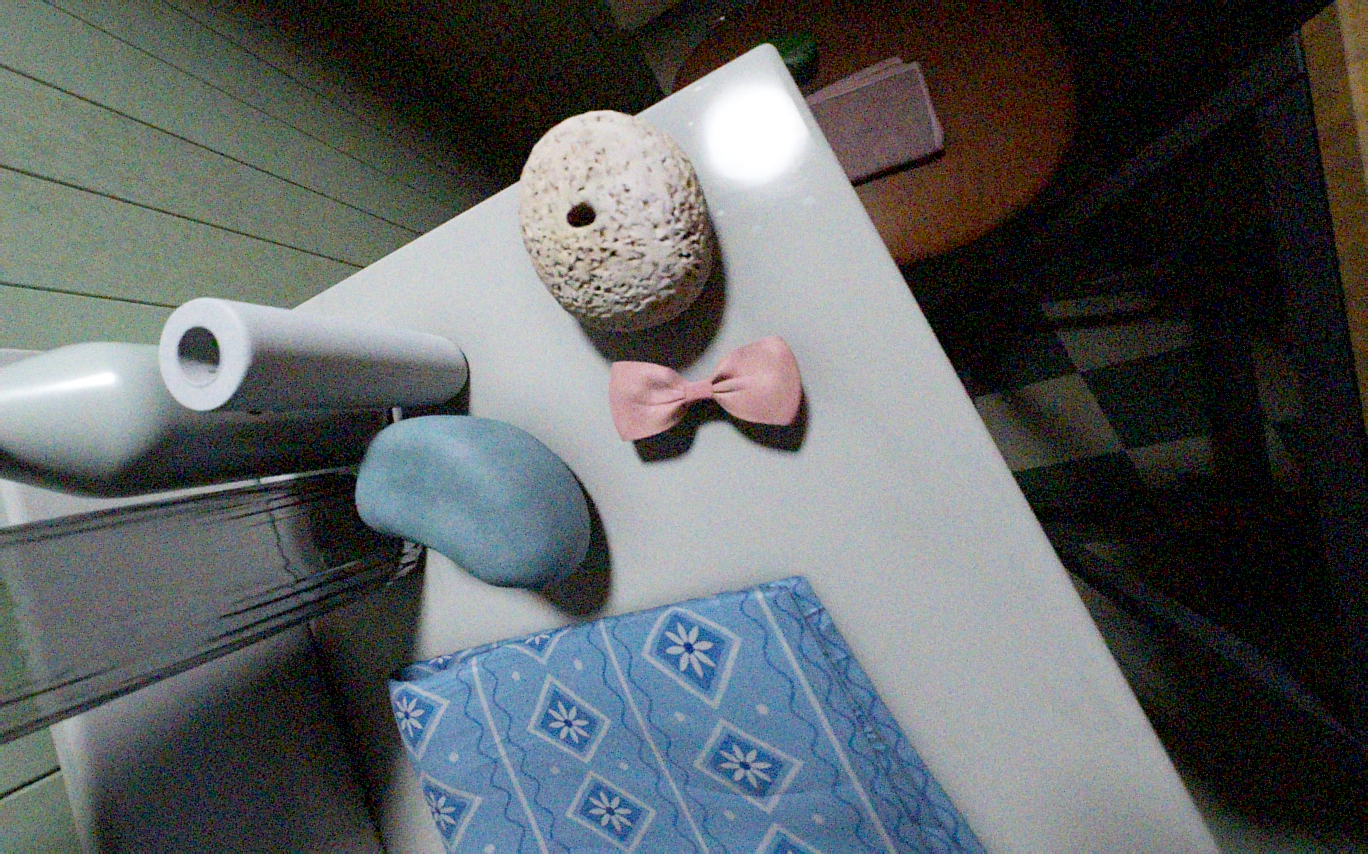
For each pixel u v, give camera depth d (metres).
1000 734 0.125
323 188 0.393
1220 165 0.686
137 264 0.251
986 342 0.799
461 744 0.168
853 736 0.127
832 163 0.134
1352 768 0.199
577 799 0.164
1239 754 0.463
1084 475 0.759
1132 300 0.728
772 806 0.137
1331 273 0.180
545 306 0.170
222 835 0.172
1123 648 0.654
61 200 0.234
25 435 0.115
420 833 0.205
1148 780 0.114
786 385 0.125
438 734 0.169
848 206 0.133
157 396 0.130
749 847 0.141
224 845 0.171
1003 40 0.402
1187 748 0.484
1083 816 0.119
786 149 0.138
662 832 0.154
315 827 0.194
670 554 0.157
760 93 0.140
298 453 0.168
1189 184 0.699
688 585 0.155
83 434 0.121
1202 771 0.456
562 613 0.173
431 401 0.177
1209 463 0.704
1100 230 0.739
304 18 0.475
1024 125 0.399
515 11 0.619
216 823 0.172
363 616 0.212
